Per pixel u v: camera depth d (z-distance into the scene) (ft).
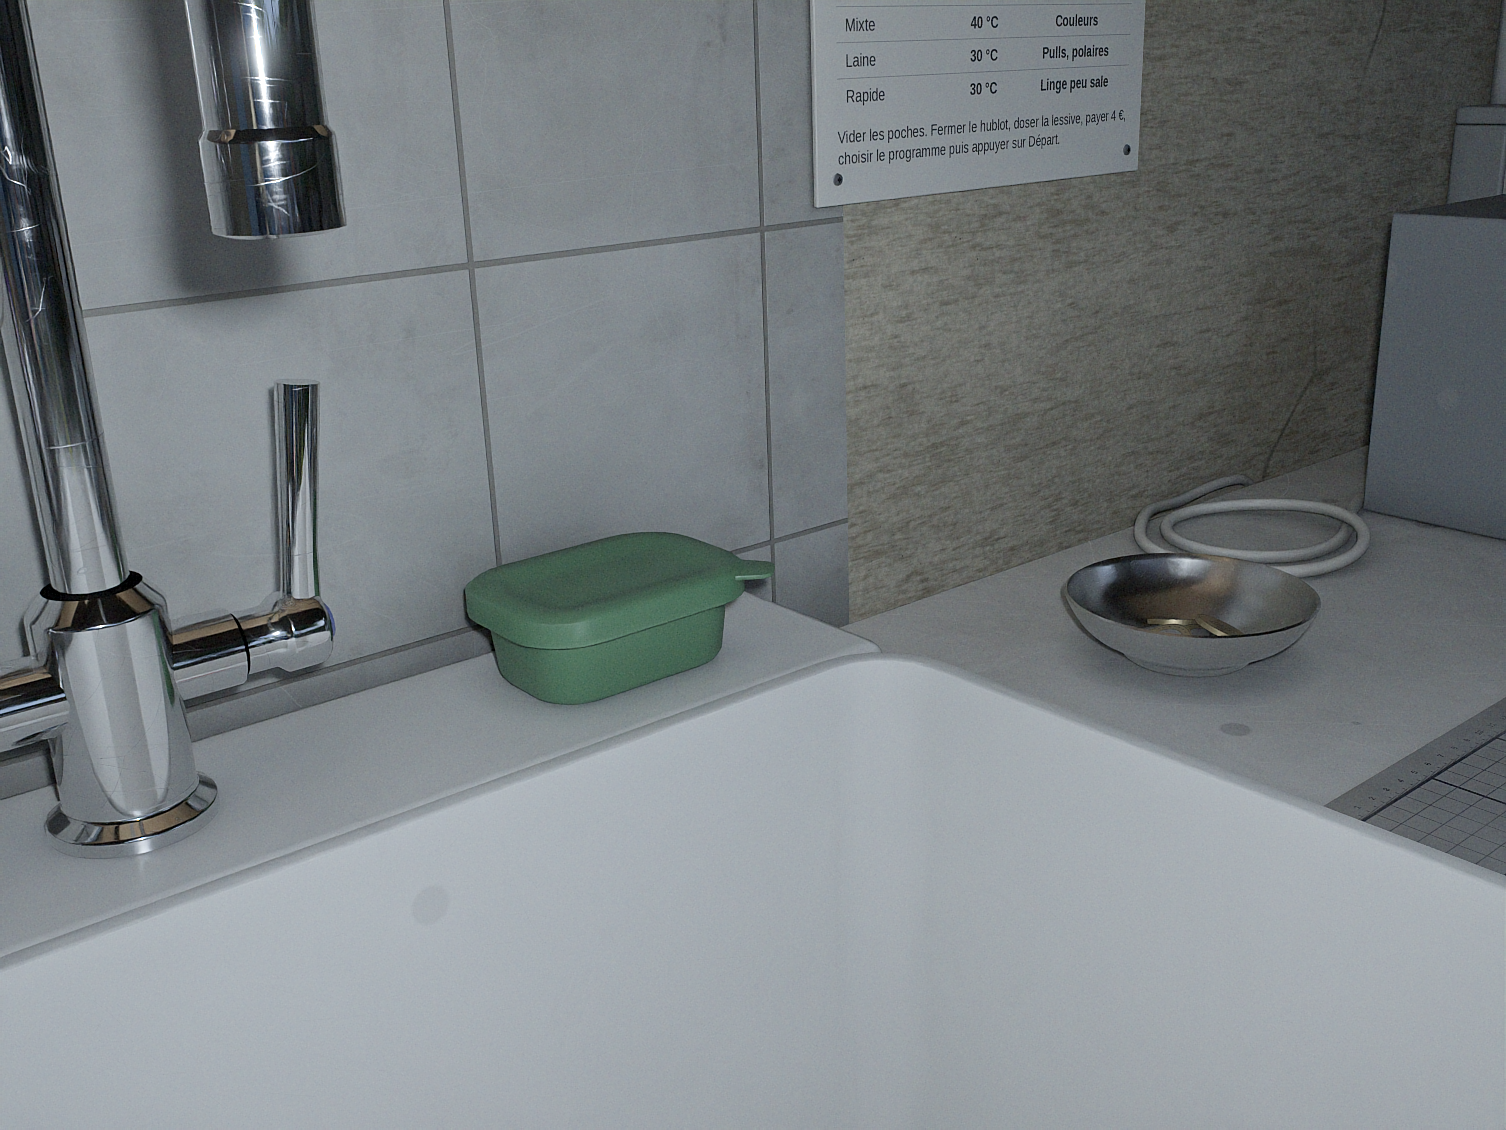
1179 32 2.753
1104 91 2.629
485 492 2.031
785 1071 2.042
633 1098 1.874
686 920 1.879
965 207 2.501
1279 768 1.861
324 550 1.899
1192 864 1.681
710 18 2.086
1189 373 3.022
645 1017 1.863
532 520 2.090
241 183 0.902
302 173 0.910
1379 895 1.506
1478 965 1.437
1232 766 1.870
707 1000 1.926
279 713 1.912
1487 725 1.940
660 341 2.159
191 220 1.701
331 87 1.769
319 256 1.807
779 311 2.289
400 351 1.903
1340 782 1.821
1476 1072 1.458
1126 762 1.729
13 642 1.684
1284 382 3.256
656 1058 1.887
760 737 1.905
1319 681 2.108
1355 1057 1.561
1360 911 1.526
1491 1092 1.450
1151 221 2.829
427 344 1.925
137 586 1.534
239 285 1.753
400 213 1.860
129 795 1.548
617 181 2.051
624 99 2.028
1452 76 3.411
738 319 2.242
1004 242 2.582
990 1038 1.991
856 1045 2.120
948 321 2.538
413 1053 1.655
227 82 0.888
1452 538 2.683
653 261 2.119
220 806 1.646
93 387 1.476
